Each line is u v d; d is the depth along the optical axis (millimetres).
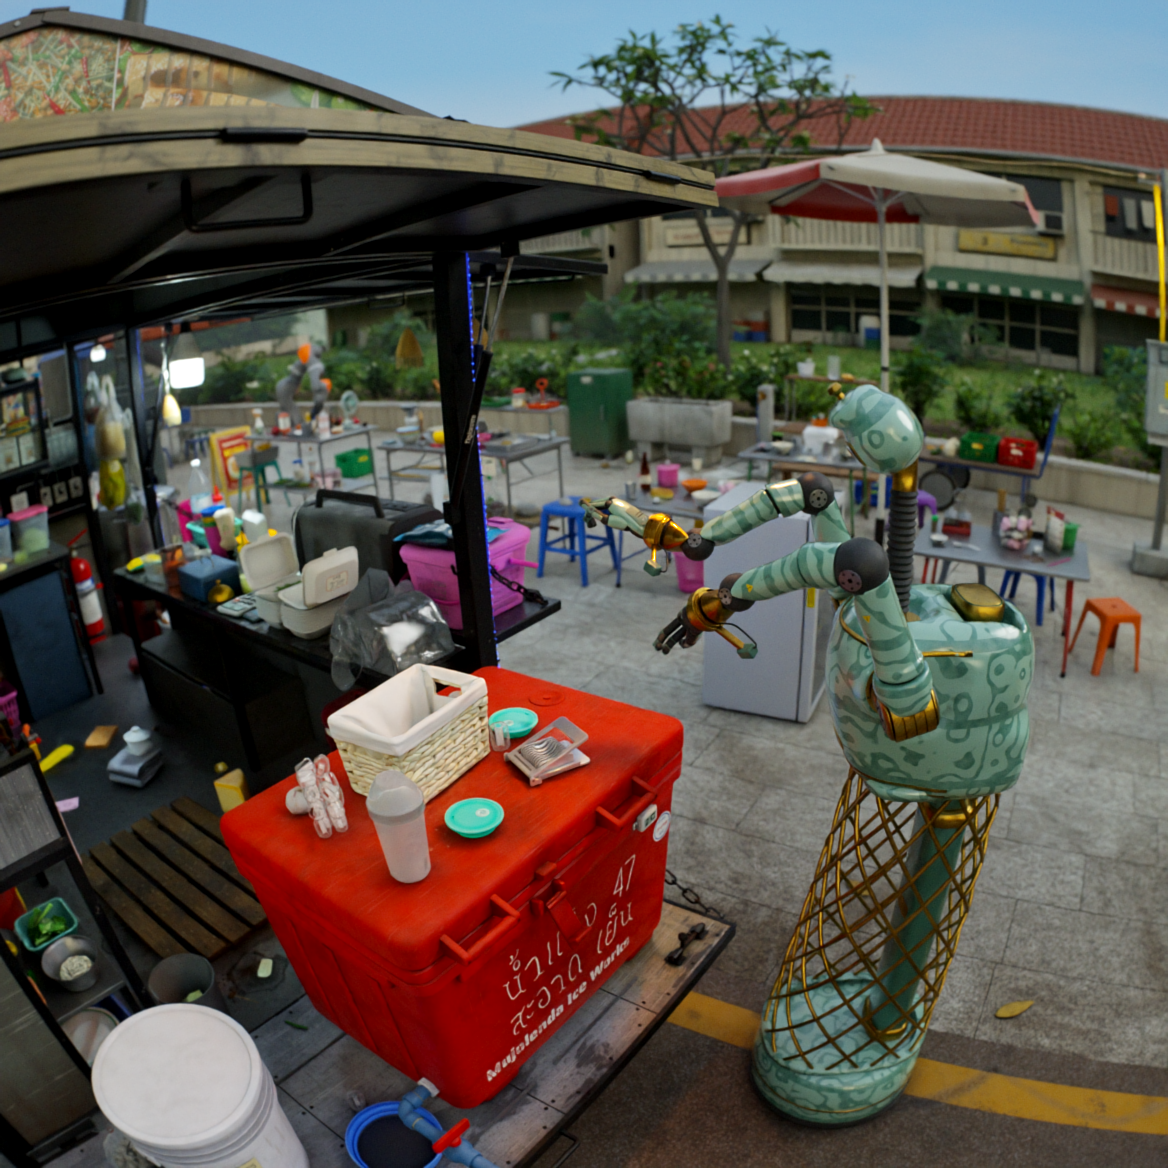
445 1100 1182
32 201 483
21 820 989
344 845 1151
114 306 2545
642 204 1243
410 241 1328
